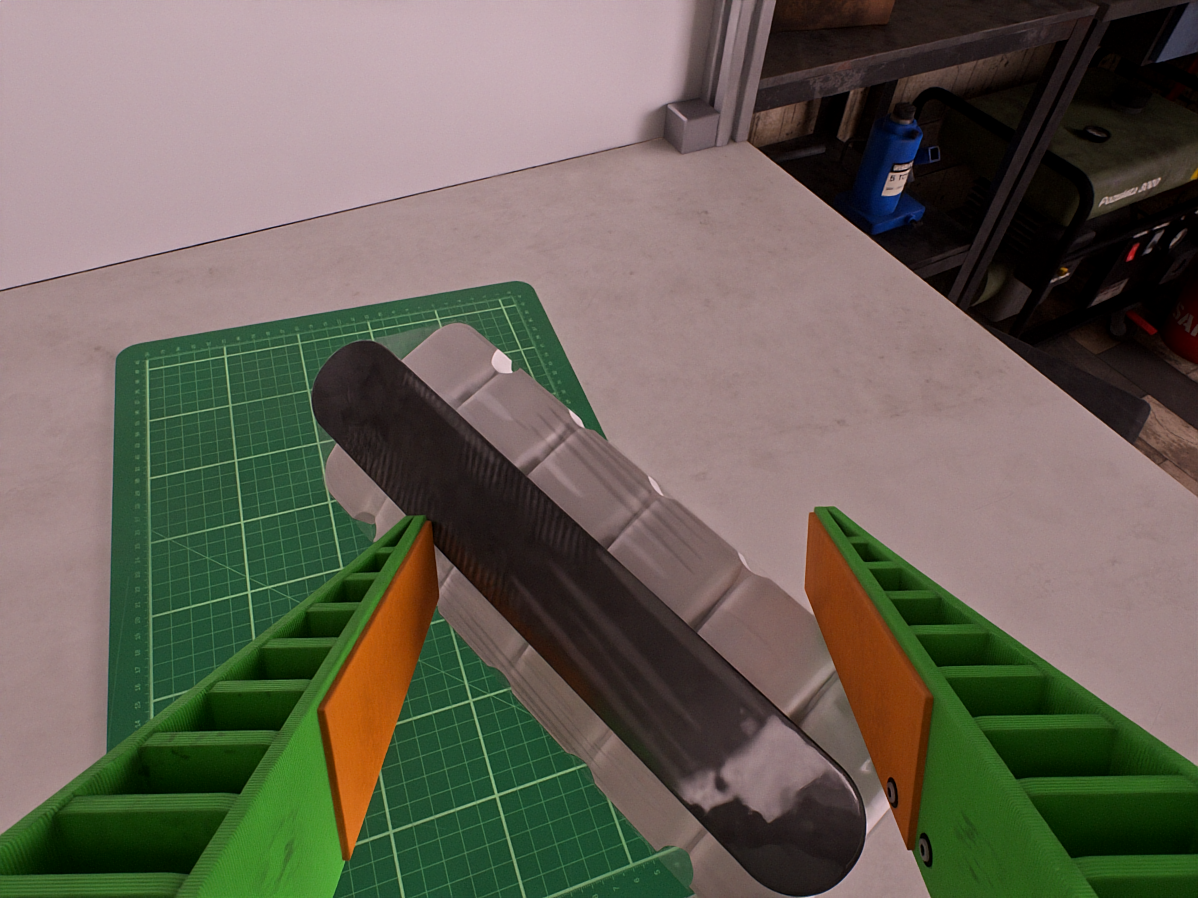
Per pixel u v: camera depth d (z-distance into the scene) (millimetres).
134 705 411
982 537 522
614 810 394
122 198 612
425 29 640
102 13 529
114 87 561
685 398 587
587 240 706
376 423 166
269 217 680
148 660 427
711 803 128
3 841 76
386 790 393
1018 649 103
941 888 95
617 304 651
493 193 744
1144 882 69
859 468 554
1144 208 2196
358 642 112
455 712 420
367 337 602
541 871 374
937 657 109
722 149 826
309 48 607
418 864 372
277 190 668
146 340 588
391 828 382
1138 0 1249
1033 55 1877
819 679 146
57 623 440
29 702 411
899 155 1320
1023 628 480
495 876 371
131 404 543
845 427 579
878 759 114
